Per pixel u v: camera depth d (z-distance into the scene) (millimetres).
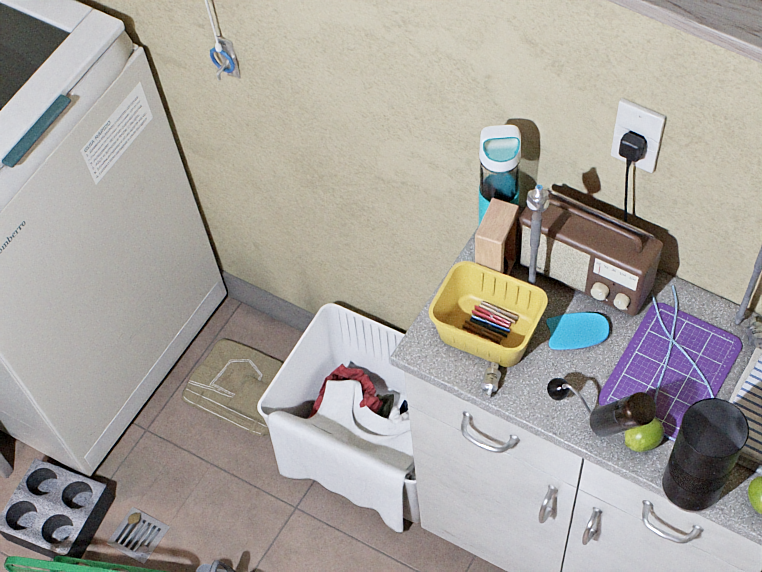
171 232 2608
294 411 2786
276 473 2831
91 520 2725
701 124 1693
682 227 1911
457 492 2373
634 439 1854
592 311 1996
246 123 2299
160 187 2484
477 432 2077
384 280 2563
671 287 2015
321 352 2785
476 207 2154
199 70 2222
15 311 2236
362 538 2769
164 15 2124
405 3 1785
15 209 2097
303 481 2824
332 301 2777
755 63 1548
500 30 1733
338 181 2314
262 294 2908
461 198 2154
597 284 1941
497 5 1693
